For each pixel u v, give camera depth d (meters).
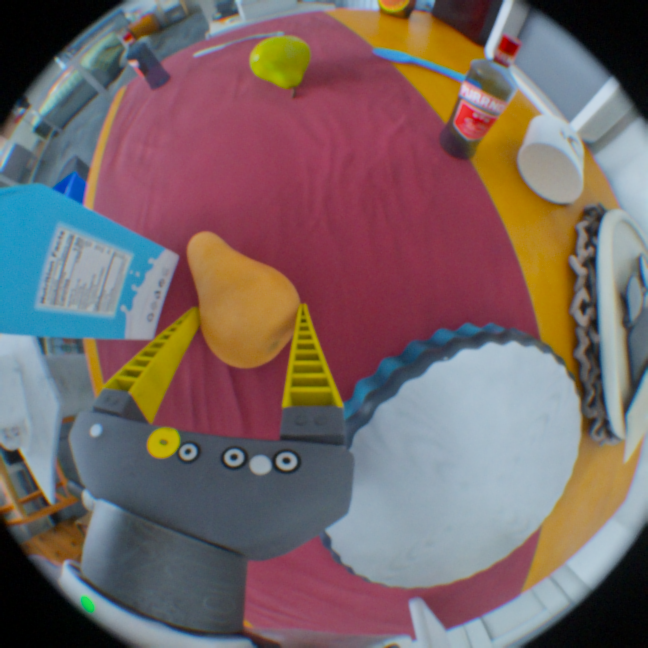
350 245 0.207
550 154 0.142
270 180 0.214
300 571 0.191
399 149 0.209
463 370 0.161
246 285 0.144
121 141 0.238
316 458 0.068
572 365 0.187
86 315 0.125
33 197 0.054
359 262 0.205
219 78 0.232
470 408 0.159
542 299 0.194
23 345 0.205
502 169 0.203
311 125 0.216
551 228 0.196
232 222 0.214
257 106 0.223
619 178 0.168
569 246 0.194
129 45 0.116
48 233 0.075
